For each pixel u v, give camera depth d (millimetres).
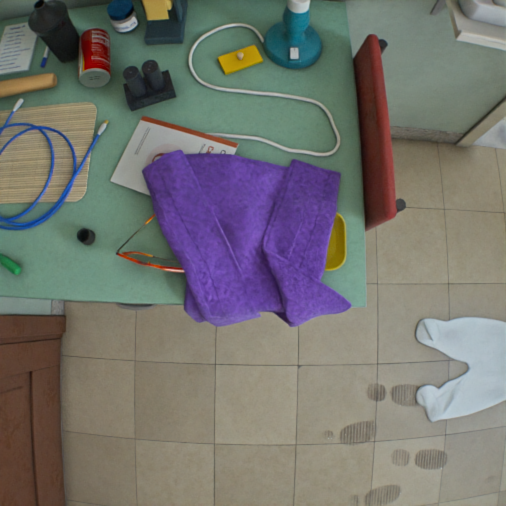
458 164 1537
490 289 1460
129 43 791
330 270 719
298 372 1418
